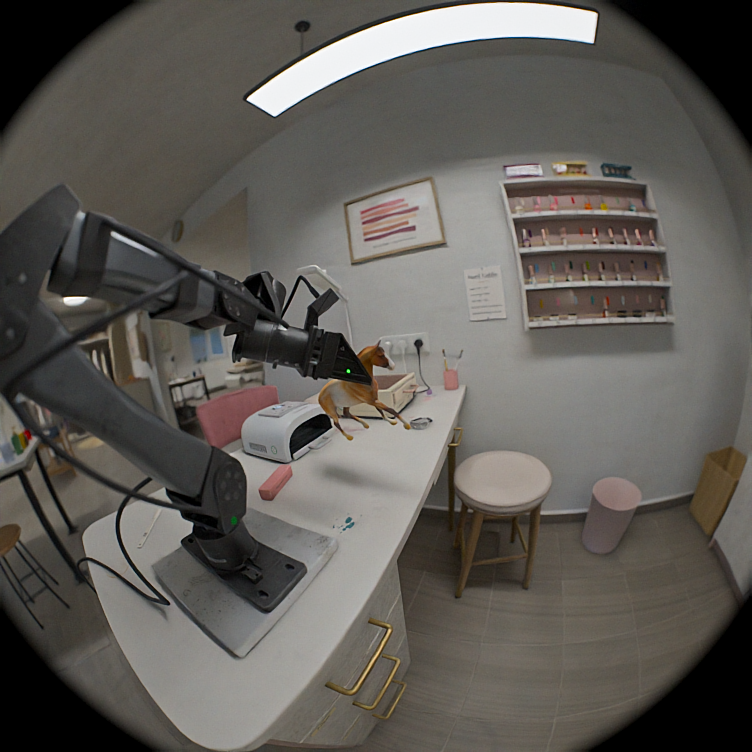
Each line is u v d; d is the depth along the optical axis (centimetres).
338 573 23.9
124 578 15.8
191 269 14.3
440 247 96.4
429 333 106.3
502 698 23.7
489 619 56.6
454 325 101.1
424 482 41.3
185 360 557.5
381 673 25.0
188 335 565.8
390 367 39.3
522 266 83.1
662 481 63.8
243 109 85.1
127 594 13.9
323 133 104.8
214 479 20.7
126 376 314.0
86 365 10.2
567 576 61.5
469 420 105.8
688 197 34.3
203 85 55.3
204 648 11.2
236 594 18.3
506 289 88.9
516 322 89.8
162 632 11.1
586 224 66.8
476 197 84.8
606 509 62.9
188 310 20.9
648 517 64.6
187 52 29.3
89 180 69.9
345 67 42.7
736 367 34.8
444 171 87.1
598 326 74.6
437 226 94.1
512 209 79.0
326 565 25.3
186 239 182.8
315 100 92.9
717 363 43.3
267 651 12.9
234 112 85.0
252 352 33.1
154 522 30.1
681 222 41.8
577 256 72.1
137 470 186.1
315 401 84.3
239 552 21.5
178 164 110.1
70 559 44.3
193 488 18.2
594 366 78.0
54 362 7.6
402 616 34.2
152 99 46.3
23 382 5.3
